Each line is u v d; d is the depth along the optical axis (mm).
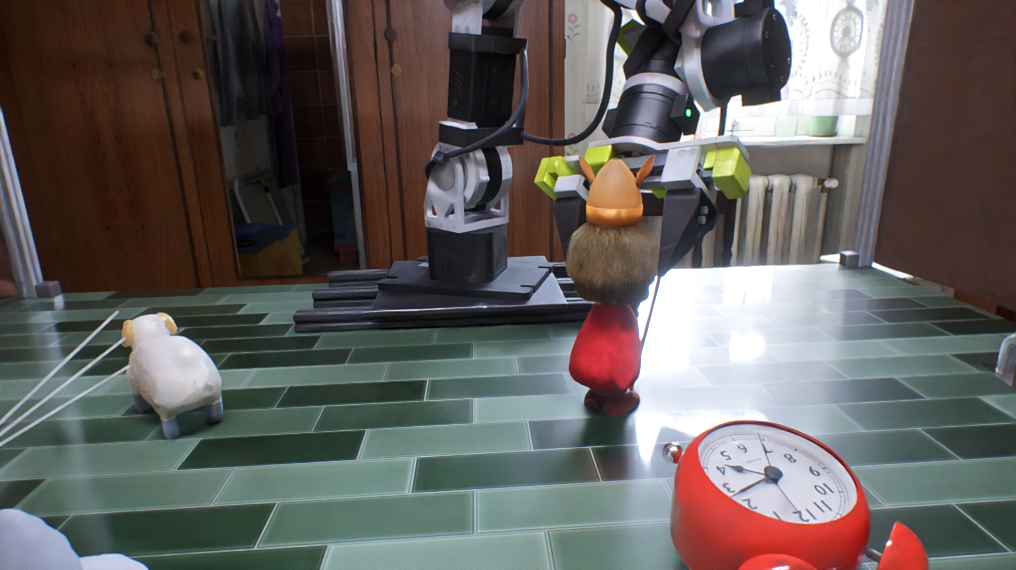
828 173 2581
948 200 719
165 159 1643
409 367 532
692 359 536
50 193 1650
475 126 610
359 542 318
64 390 501
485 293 635
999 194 651
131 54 1566
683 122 440
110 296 757
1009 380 482
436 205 659
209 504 351
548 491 357
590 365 428
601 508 341
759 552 253
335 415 451
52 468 390
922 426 419
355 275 763
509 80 627
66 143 1617
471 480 369
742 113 2256
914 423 423
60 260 1701
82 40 1551
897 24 739
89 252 1700
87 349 587
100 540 323
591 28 2245
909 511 333
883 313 642
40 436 429
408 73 1617
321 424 438
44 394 494
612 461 385
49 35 1543
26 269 744
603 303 413
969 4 674
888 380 489
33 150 1617
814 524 251
